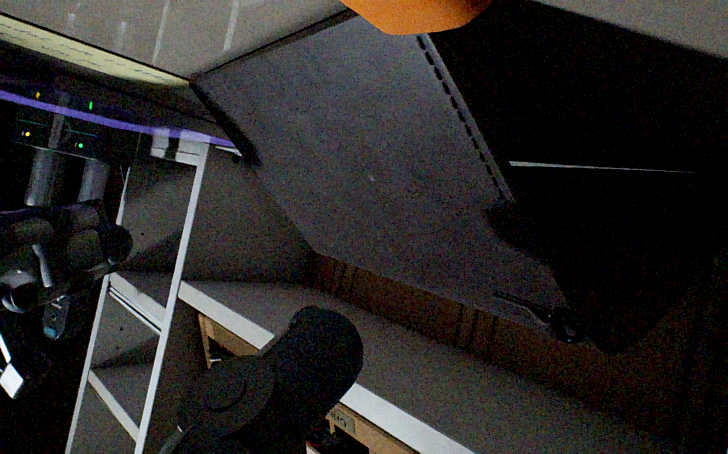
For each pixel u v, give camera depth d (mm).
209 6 107
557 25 80
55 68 250
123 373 752
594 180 187
